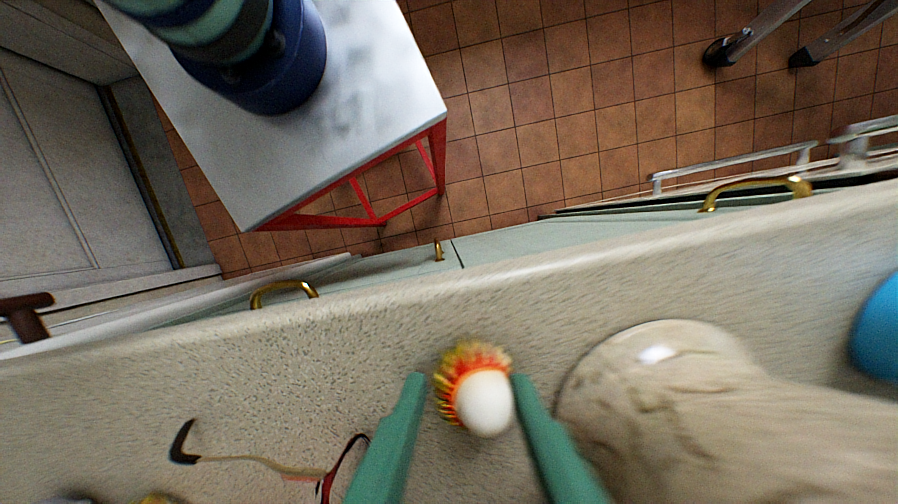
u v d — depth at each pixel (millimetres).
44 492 160
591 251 120
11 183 688
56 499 153
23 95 734
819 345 119
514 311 119
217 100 259
